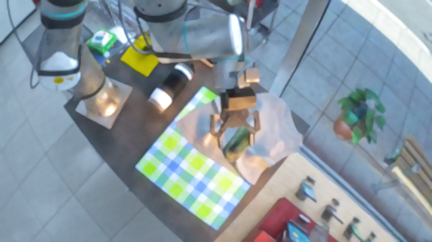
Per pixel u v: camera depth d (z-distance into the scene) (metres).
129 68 0.995
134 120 0.907
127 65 1.001
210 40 0.549
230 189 0.806
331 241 0.879
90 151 1.771
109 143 0.872
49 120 1.871
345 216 0.999
